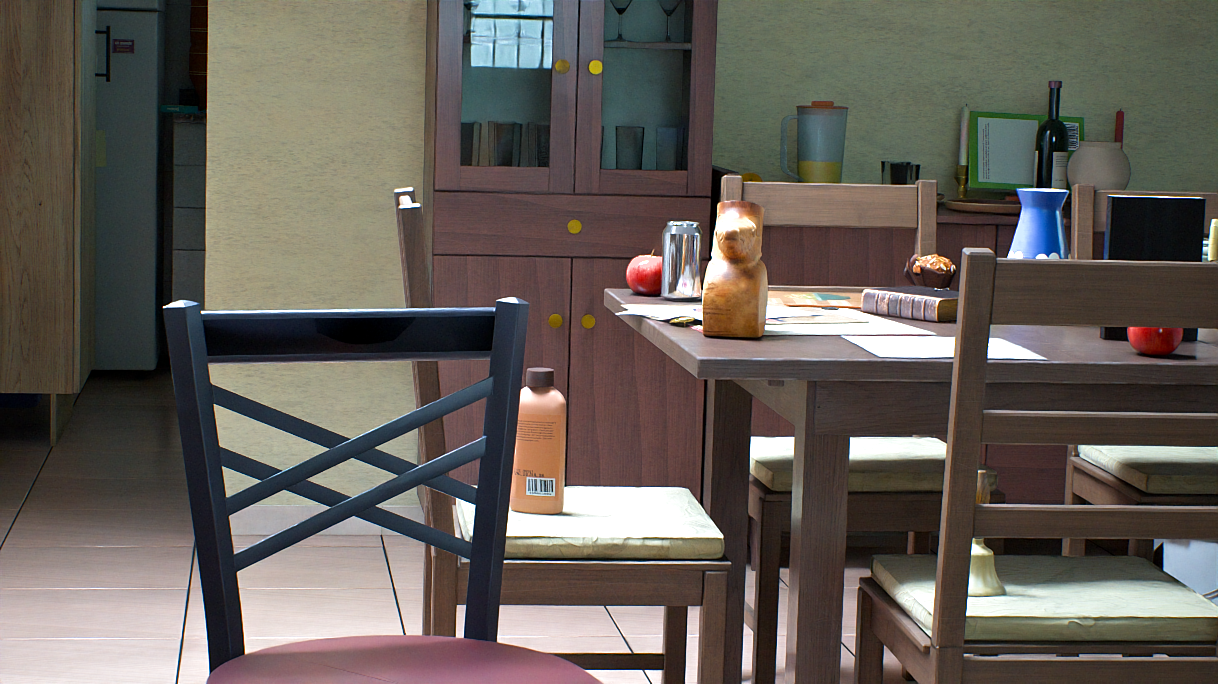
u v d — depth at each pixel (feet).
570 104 17.480
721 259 11.256
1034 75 19.152
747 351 10.775
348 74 18.395
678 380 17.848
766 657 13.403
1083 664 9.953
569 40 17.422
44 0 21.919
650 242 17.690
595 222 17.614
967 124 18.750
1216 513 9.856
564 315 17.668
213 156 18.329
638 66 18.676
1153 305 9.609
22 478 20.780
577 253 17.624
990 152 18.762
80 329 22.350
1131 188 19.381
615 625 16.161
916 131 19.074
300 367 18.622
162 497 20.116
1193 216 11.608
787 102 18.899
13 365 22.287
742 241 11.151
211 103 18.278
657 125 18.755
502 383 9.569
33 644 15.173
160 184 27.613
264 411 9.283
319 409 18.684
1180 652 10.089
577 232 17.515
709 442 13.211
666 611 12.762
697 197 17.723
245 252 18.453
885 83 18.991
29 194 22.115
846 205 14.686
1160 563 18.680
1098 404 11.076
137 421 24.019
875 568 11.073
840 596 11.031
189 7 28.591
